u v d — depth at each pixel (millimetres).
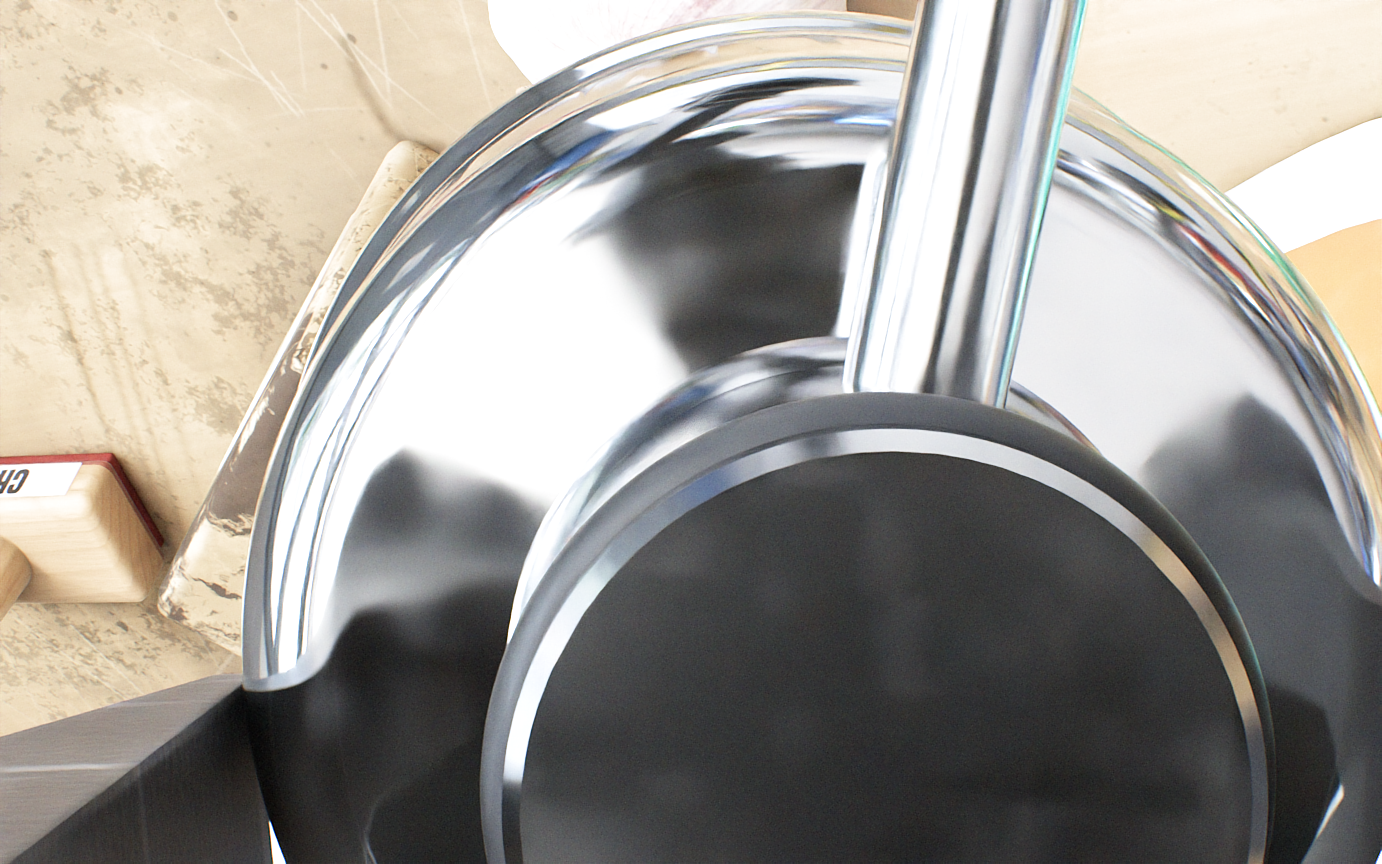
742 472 82
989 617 82
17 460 648
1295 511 104
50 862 83
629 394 103
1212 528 104
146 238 592
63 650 694
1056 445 84
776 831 83
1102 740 83
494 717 85
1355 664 105
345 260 531
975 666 82
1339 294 462
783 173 103
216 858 104
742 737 83
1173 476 103
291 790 106
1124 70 502
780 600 82
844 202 103
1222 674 82
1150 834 83
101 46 560
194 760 101
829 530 82
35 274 608
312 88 553
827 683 82
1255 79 496
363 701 105
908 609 82
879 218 95
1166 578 82
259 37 548
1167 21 493
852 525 82
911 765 83
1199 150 509
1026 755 83
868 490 82
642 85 106
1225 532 104
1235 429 104
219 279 595
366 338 105
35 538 639
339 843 105
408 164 548
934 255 94
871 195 103
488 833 86
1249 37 490
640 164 103
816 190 103
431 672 104
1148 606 82
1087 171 104
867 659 82
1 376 633
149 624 679
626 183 103
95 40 559
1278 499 104
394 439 104
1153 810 83
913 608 82
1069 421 103
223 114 564
